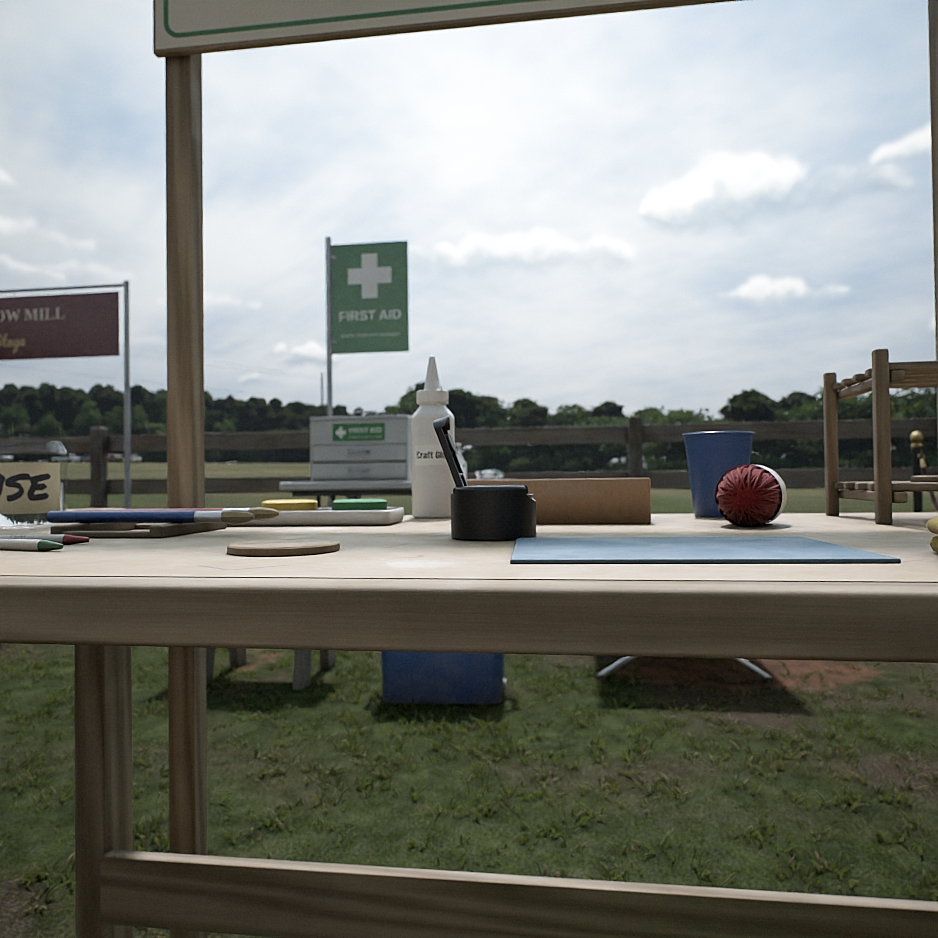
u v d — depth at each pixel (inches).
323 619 13.15
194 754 42.80
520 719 93.44
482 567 15.63
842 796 68.69
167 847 60.42
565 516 29.84
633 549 18.03
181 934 42.71
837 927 31.31
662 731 87.40
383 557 17.89
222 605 13.42
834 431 33.39
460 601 12.80
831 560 15.56
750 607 12.13
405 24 41.04
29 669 116.87
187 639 13.50
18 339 236.20
